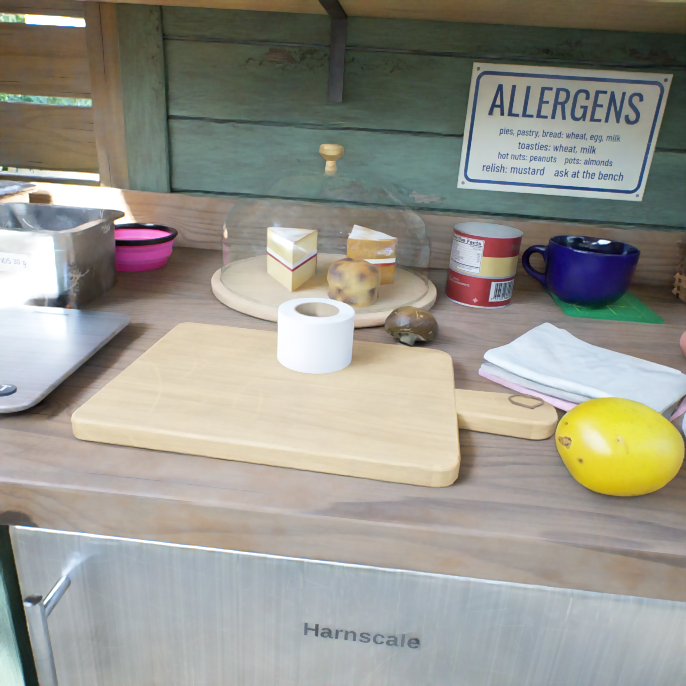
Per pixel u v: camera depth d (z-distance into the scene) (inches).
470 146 36.95
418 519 14.91
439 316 29.67
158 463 16.47
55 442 17.13
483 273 30.62
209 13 35.57
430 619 16.84
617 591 14.89
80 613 18.04
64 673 19.14
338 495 15.63
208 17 35.66
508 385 22.26
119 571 17.24
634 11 27.39
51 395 19.71
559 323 29.80
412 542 14.89
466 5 28.68
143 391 18.89
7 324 23.41
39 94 40.20
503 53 34.97
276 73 36.51
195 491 15.41
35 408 18.85
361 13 33.35
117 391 18.78
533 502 15.86
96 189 38.61
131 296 29.64
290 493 15.58
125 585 17.43
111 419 17.17
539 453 18.18
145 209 38.80
